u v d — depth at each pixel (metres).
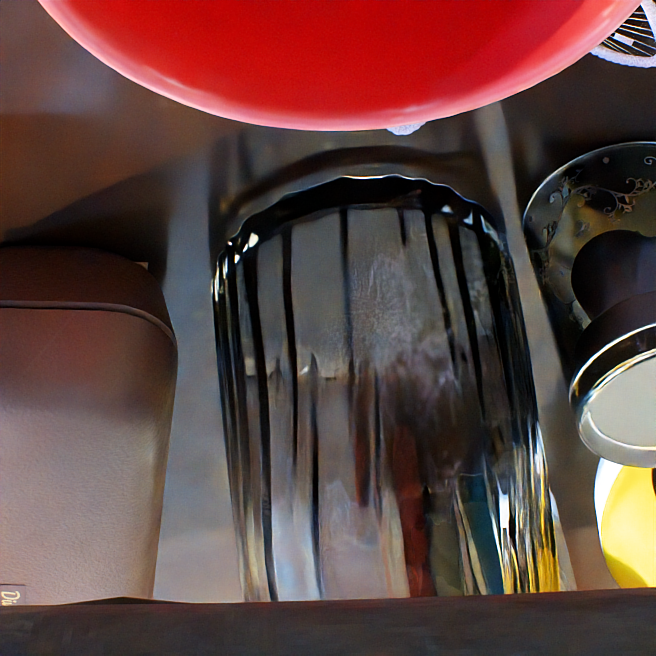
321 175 0.430
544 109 0.419
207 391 0.494
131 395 0.416
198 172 0.425
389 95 0.285
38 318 0.415
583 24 0.274
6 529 0.447
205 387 0.493
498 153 0.430
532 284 0.470
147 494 0.445
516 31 0.282
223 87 0.279
